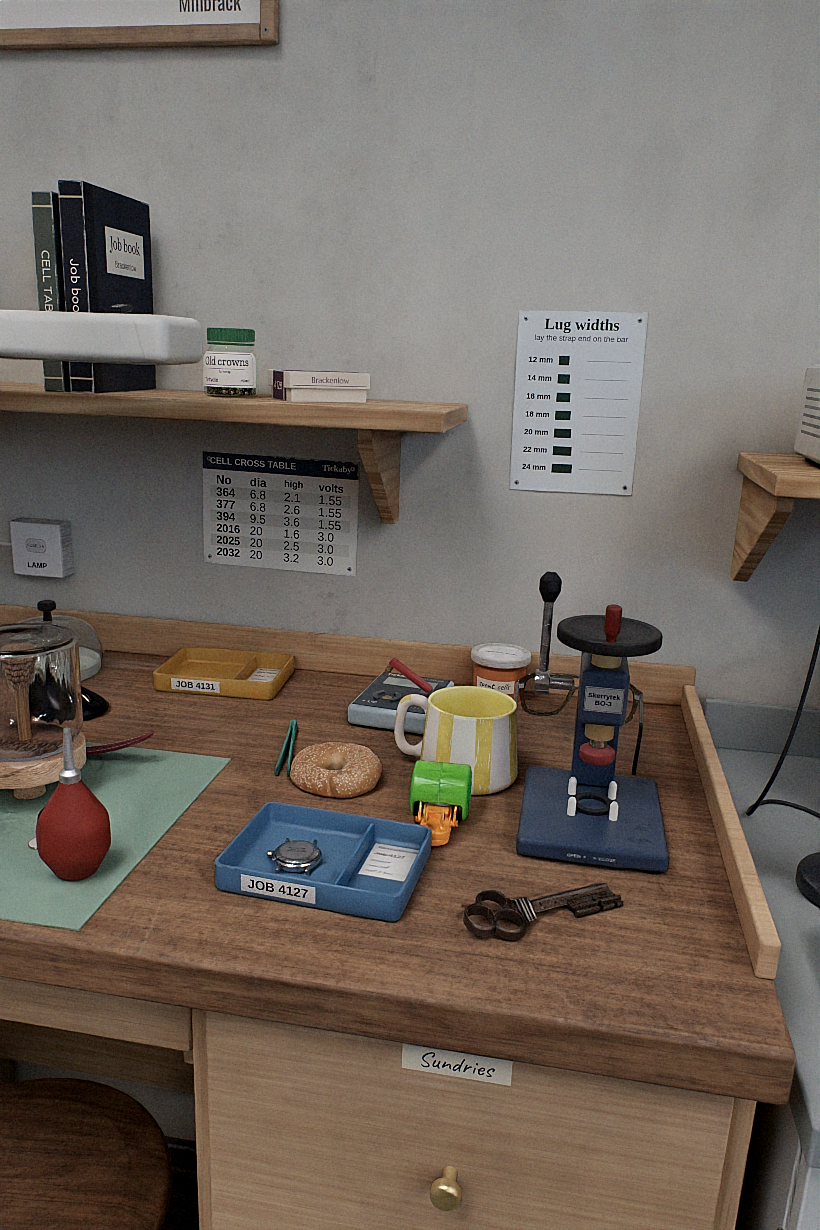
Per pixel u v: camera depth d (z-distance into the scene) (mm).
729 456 1077
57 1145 1004
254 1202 690
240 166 1091
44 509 1257
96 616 1245
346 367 1131
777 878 852
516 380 1097
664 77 988
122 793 855
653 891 733
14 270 1176
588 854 758
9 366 1211
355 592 1206
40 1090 1080
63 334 827
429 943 657
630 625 797
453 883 733
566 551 1142
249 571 1226
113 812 820
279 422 960
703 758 924
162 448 1203
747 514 1033
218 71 1068
